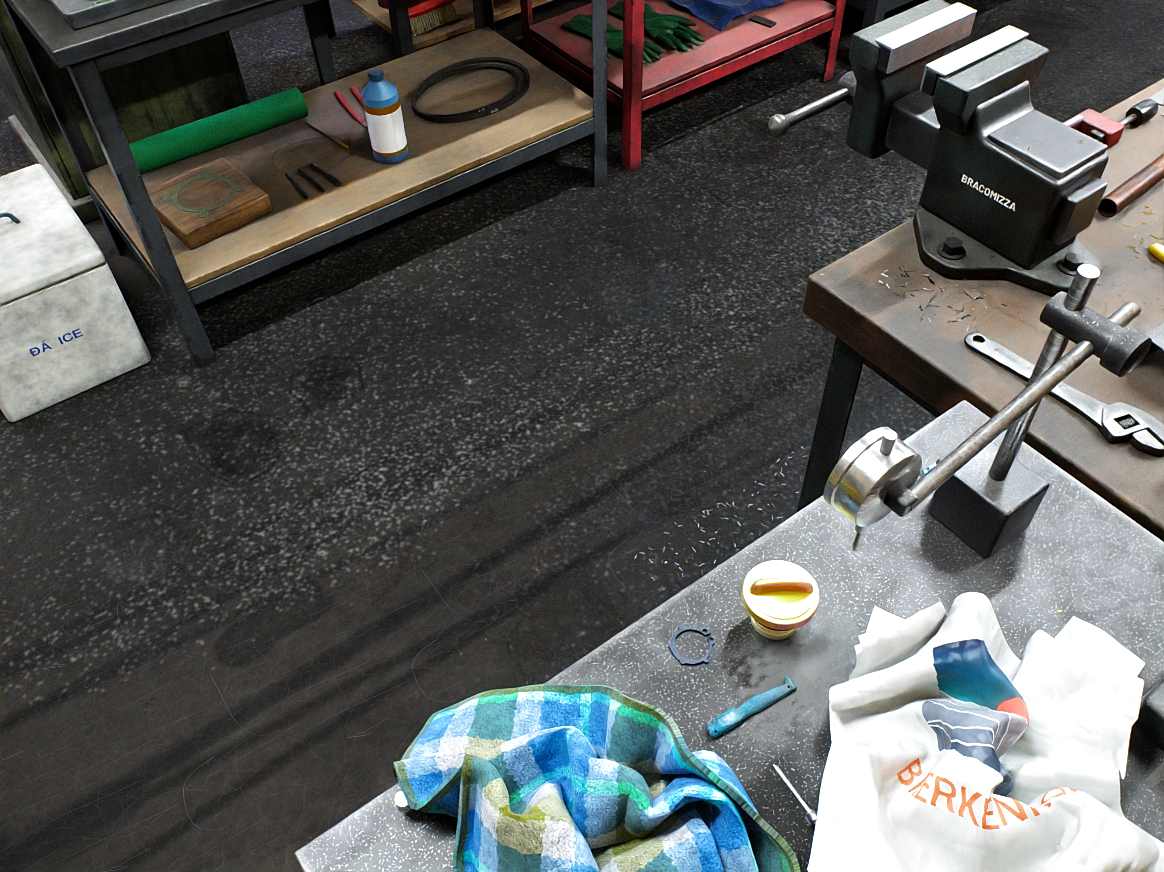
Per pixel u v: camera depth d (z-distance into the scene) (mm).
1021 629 716
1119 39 3053
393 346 2236
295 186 2262
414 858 621
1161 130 1199
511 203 2577
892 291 1019
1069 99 2838
